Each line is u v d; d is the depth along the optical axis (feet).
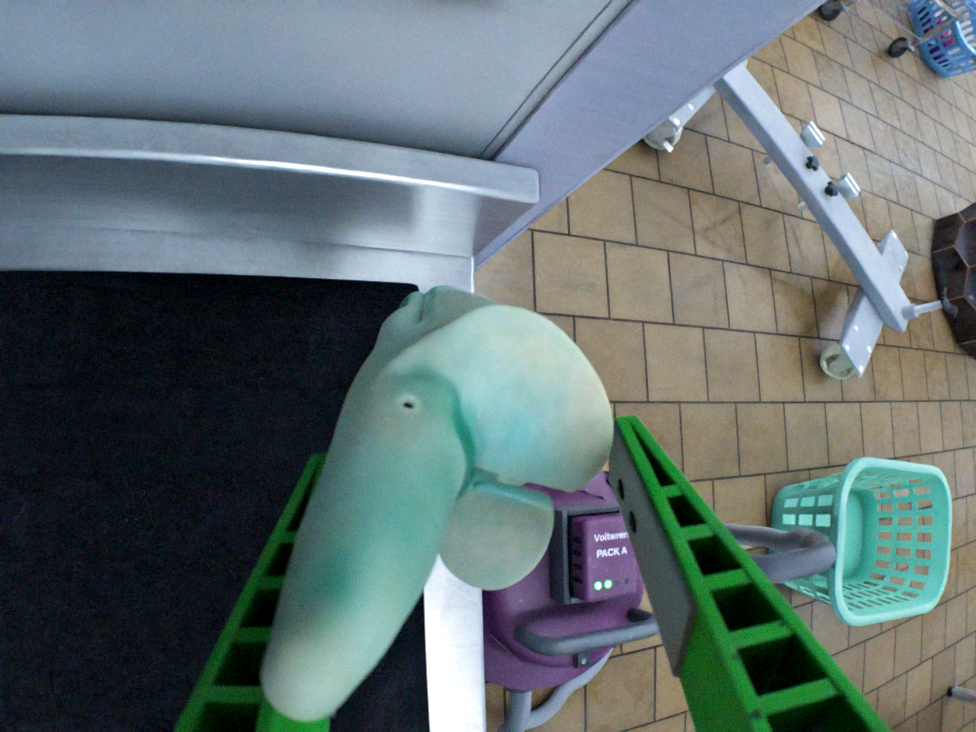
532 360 0.318
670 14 0.499
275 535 0.279
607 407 0.328
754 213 5.568
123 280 0.753
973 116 8.846
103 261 0.756
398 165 0.693
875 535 5.459
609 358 4.610
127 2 0.438
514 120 0.711
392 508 0.202
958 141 8.259
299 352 0.841
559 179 0.859
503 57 0.584
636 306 4.791
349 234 0.854
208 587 0.741
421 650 0.843
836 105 6.630
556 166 0.817
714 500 4.832
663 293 4.927
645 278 4.873
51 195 0.629
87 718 0.638
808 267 5.793
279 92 0.621
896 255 5.765
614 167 4.931
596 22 0.528
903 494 6.011
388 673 0.818
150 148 0.579
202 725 0.192
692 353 4.957
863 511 5.630
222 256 0.828
